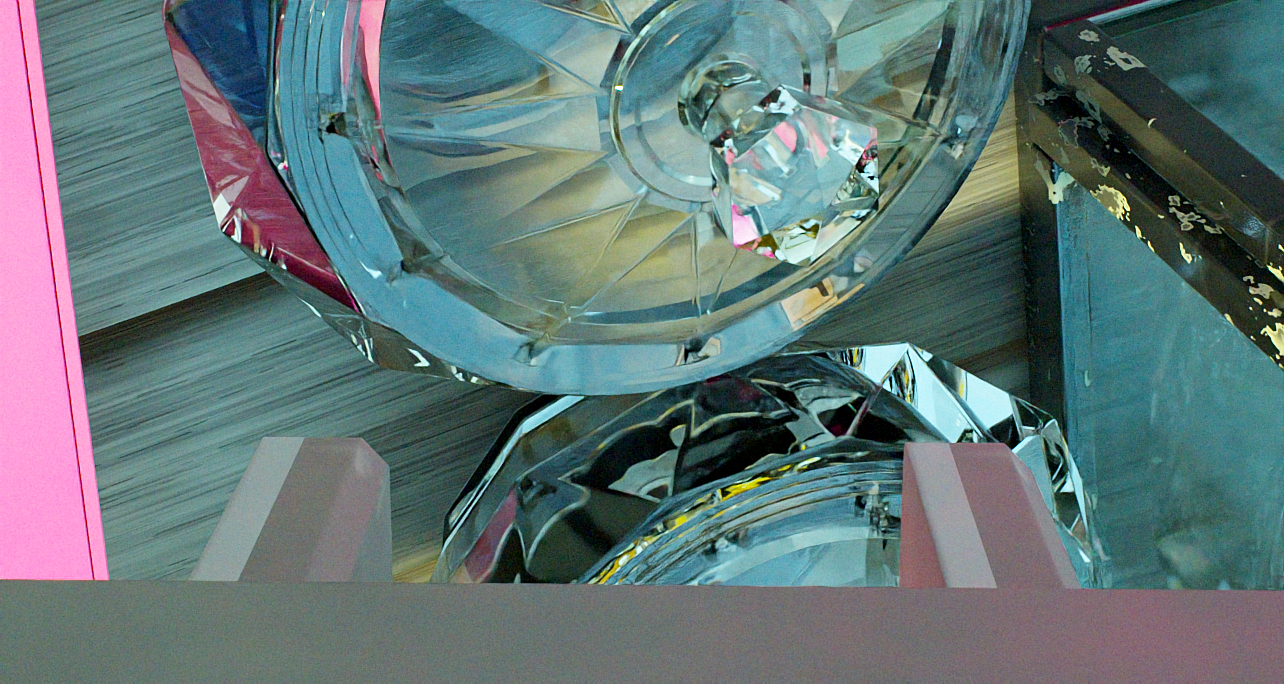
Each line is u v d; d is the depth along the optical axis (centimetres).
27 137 37.0
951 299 46.6
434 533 45.2
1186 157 39.7
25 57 36.8
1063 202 43.6
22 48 36.7
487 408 44.4
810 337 46.0
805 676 13.1
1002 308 47.1
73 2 38.7
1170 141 40.1
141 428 42.3
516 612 13.8
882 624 13.6
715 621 13.7
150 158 40.2
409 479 44.5
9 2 36.5
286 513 18.6
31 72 36.8
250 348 42.3
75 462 38.2
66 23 38.8
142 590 14.0
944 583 17.3
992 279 46.7
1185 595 14.0
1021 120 44.9
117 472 42.5
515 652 13.4
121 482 42.7
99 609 13.8
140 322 42.3
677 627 13.6
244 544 17.9
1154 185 40.8
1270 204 38.3
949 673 13.2
